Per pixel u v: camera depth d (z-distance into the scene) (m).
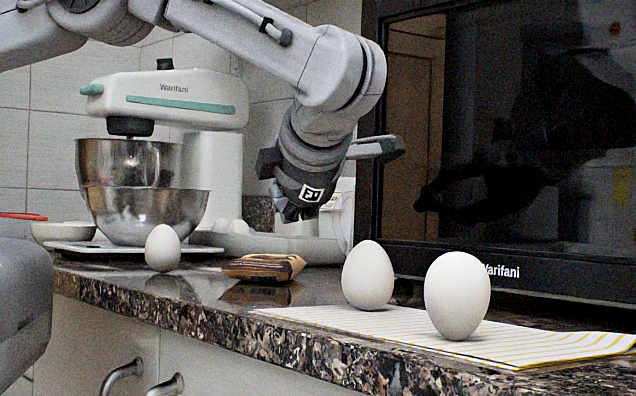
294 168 0.709
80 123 2.231
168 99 1.592
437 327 0.537
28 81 2.150
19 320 0.767
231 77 1.674
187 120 1.622
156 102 1.578
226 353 0.739
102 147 1.518
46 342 0.911
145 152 1.527
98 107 1.557
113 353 0.944
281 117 1.740
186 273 0.995
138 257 1.154
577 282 0.655
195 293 0.785
